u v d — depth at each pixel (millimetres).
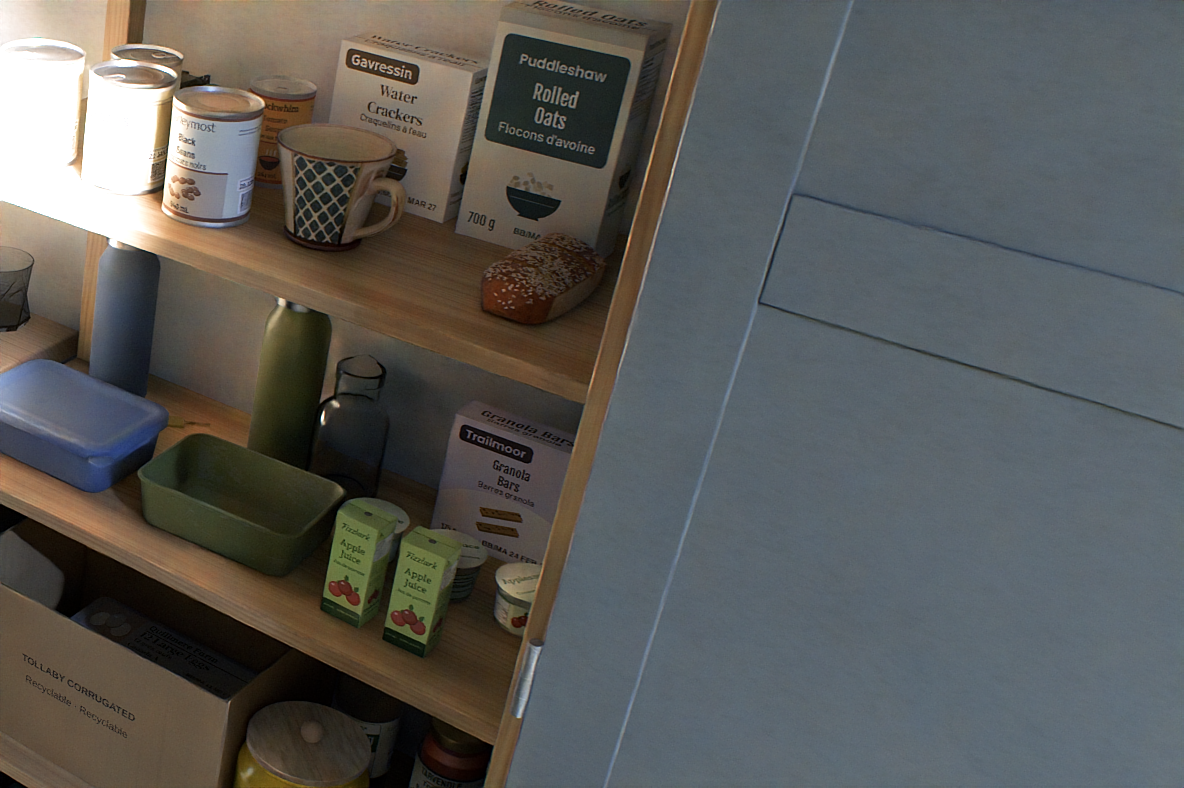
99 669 1821
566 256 1410
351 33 1716
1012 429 955
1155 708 956
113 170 1582
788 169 981
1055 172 895
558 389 1287
